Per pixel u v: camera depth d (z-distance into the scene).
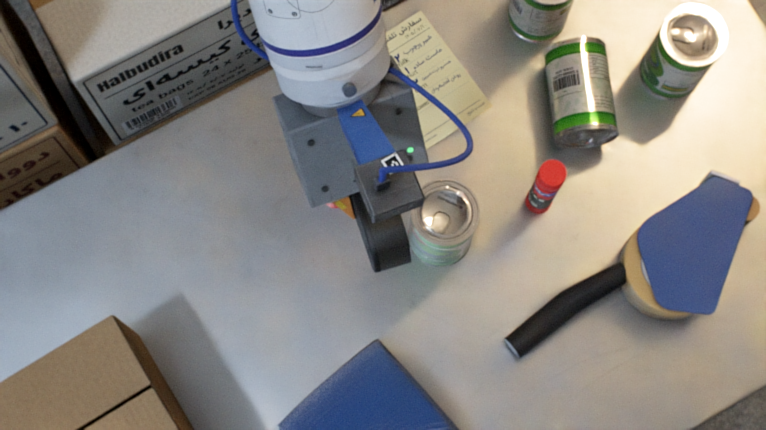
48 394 1.161
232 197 1.353
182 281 1.327
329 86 0.919
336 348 1.308
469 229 1.235
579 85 1.315
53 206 1.349
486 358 1.306
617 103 1.386
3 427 1.152
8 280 1.326
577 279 1.330
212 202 1.351
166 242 1.339
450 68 1.395
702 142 1.374
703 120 1.381
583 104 1.309
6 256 1.333
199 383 1.297
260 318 1.316
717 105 1.386
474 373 1.301
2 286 1.324
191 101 1.573
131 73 1.404
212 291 1.324
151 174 1.360
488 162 1.366
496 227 1.345
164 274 1.329
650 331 1.315
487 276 1.330
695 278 1.275
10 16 1.514
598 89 1.316
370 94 0.961
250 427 1.284
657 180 1.361
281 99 0.994
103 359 1.171
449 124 1.377
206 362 1.303
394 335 1.312
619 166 1.365
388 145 0.895
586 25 1.412
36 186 1.512
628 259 1.286
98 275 1.328
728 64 1.400
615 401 1.294
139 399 1.153
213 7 1.374
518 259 1.336
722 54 1.403
